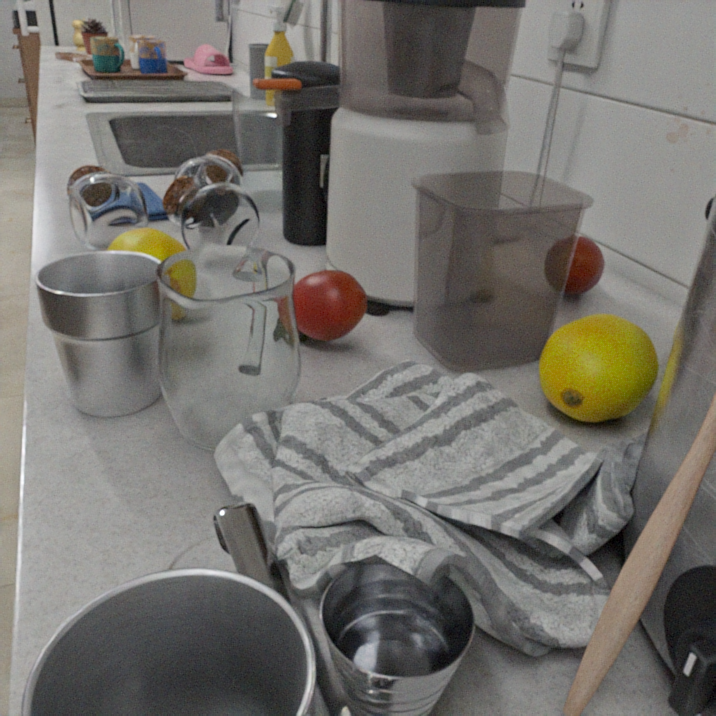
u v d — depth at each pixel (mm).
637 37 706
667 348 613
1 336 2462
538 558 354
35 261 724
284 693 231
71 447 447
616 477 351
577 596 320
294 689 222
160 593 234
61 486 414
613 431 493
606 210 781
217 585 236
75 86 1783
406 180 590
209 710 257
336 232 653
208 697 254
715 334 264
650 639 335
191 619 241
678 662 270
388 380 463
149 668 242
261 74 1697
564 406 477
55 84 1797
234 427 424
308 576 290
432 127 575
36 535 377
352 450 407
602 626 276
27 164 4579
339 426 413
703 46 635
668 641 293
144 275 496
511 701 303
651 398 536
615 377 458
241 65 2257
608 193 774
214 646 245
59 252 750
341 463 401
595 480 364
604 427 497
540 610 317
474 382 431
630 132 732
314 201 778
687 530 282
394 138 577
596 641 279
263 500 384
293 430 406
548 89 846
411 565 258
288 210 793
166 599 236
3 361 2309
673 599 287
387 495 341
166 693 250
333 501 315
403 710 248
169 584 234
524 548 357
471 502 361
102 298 430
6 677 1290
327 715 265
